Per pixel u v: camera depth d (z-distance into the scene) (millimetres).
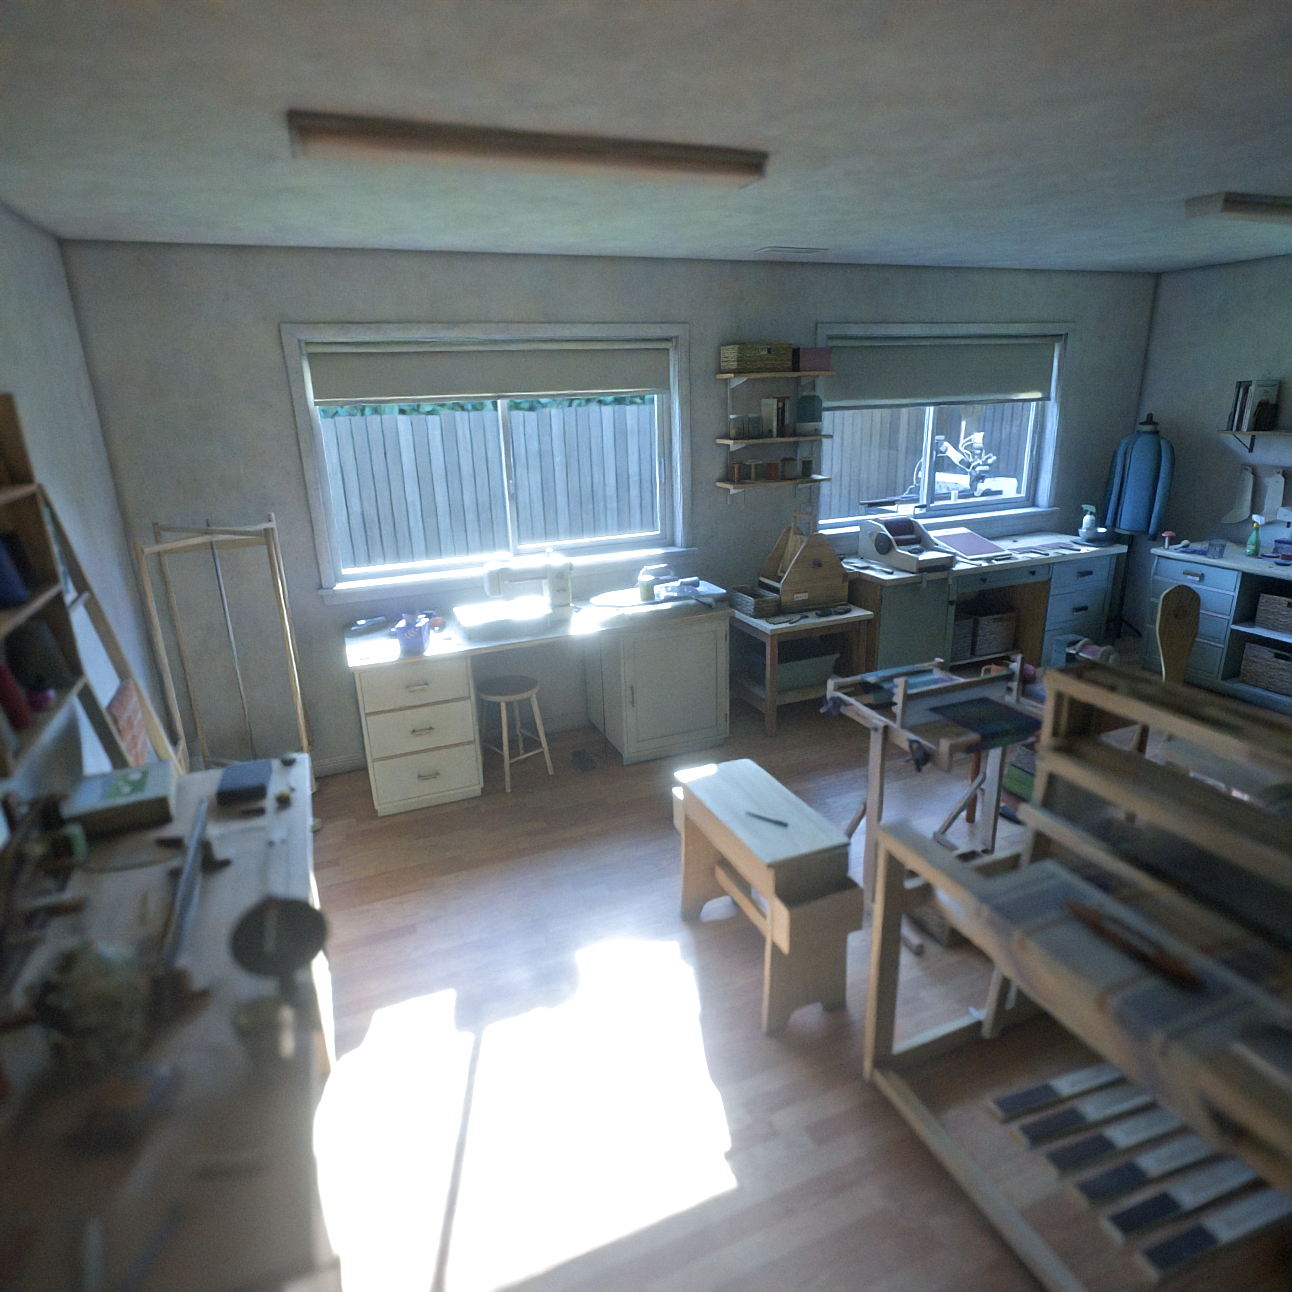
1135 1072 1488
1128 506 5193
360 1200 1908
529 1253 1779
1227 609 4577
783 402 4289
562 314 3892
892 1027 2141
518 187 2525
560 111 1846
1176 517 5383
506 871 3195
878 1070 2146
